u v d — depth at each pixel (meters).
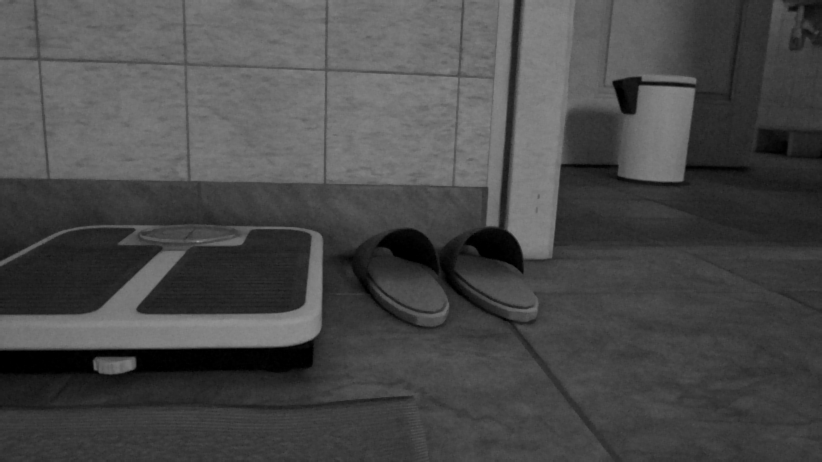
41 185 0.643
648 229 0.963
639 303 0.594
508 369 0.435
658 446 0.341
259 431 0.318
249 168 0.678
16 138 0.635
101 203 0.656
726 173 1.920
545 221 0.729
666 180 1.536
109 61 0.633
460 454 0.327
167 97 0.648
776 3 3.203
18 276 0.444
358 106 0.679
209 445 0.303
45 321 0.367
